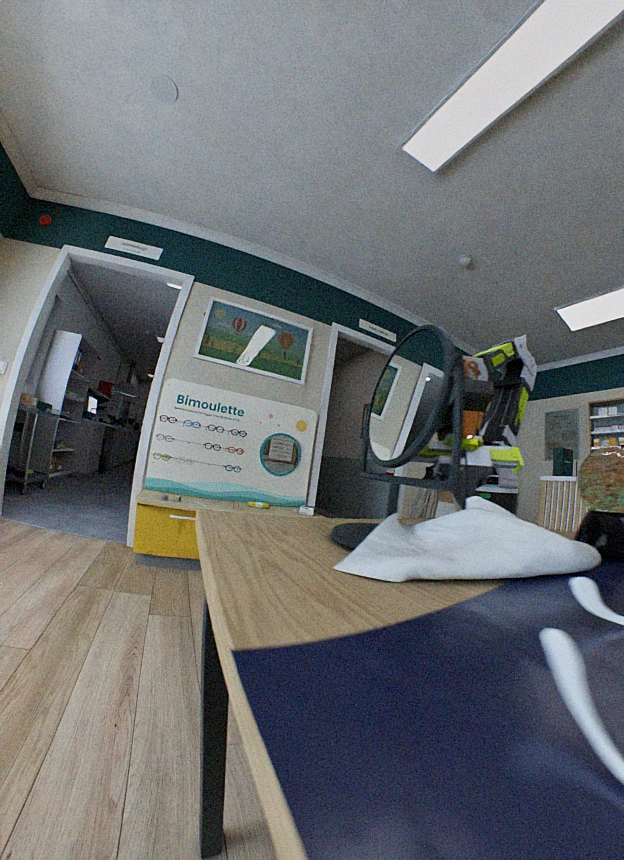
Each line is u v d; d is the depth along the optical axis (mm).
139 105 973
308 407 2468
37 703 368
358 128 1177
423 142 1172
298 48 760
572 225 1402
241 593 158
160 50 711
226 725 280
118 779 287
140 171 1450
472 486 337
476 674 88
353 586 195
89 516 1975
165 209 1855
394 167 1407
